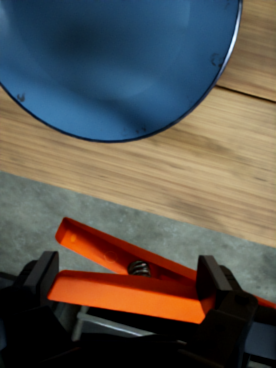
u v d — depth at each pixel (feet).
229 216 1.198
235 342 0.317
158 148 1.096
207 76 0.900
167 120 0.984
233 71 0.928
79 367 0.268
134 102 1.002
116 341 0.341
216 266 0.515
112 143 1.113
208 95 0.975
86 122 1.043
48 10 0.907
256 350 0.412
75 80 1.002
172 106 0.967
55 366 0.268
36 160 1.201
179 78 0.935
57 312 5.138
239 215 1.189
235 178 1.110
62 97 1.027
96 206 4.501
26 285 0.439
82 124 1.046
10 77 0.997
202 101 0.988
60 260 5.214
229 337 0.323
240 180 1.111
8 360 0.391
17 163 1.222
